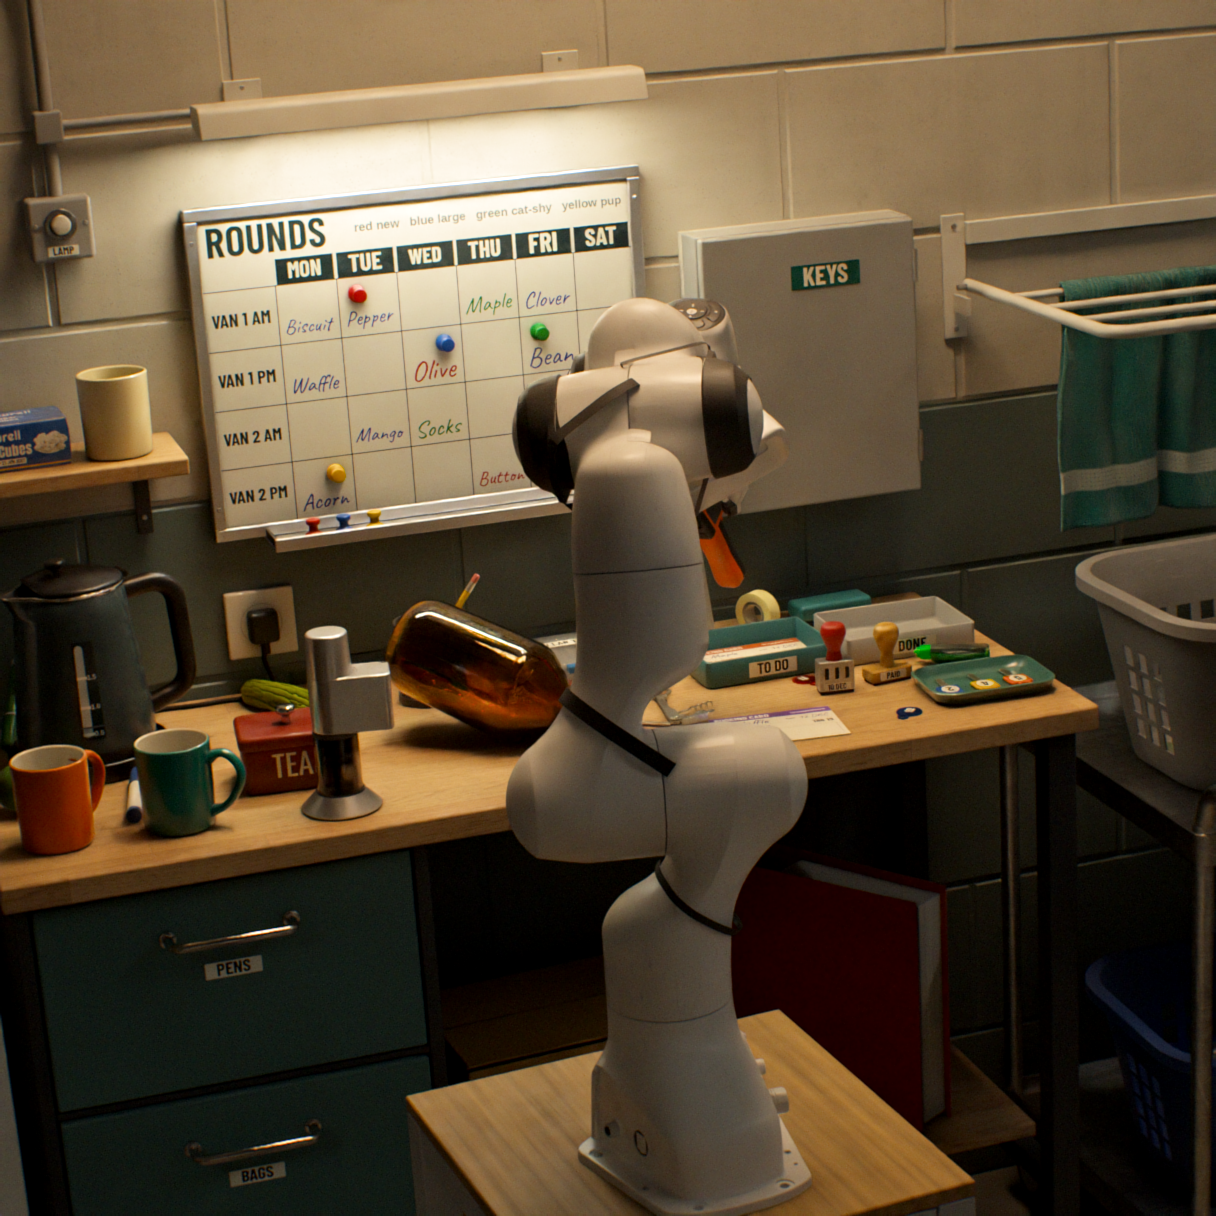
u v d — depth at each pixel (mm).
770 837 2277
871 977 3280
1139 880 3719
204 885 2771
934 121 3339
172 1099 2826
